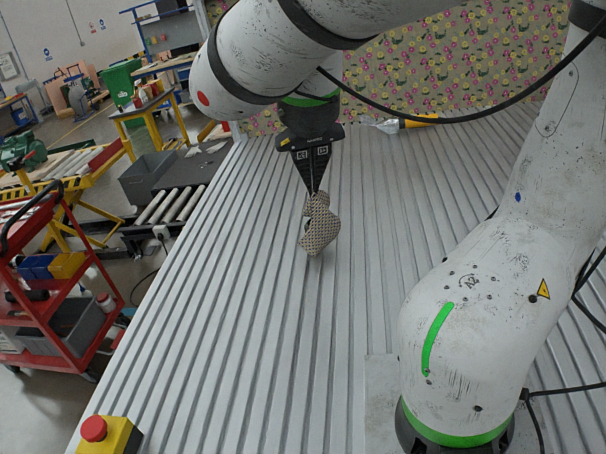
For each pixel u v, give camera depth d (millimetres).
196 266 893
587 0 262
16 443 1560
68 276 1723
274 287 793
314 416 540
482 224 422
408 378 375
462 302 320
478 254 364
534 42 1203
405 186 1002
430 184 987
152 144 4789
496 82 1304
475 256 363
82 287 1962
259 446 519
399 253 795
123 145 2730
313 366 626
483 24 1195
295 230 934
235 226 1002
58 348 1579
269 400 588
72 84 7735
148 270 2544
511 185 415
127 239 2560
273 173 1237
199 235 1000
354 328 660
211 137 3593
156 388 627
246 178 1222
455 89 1338
